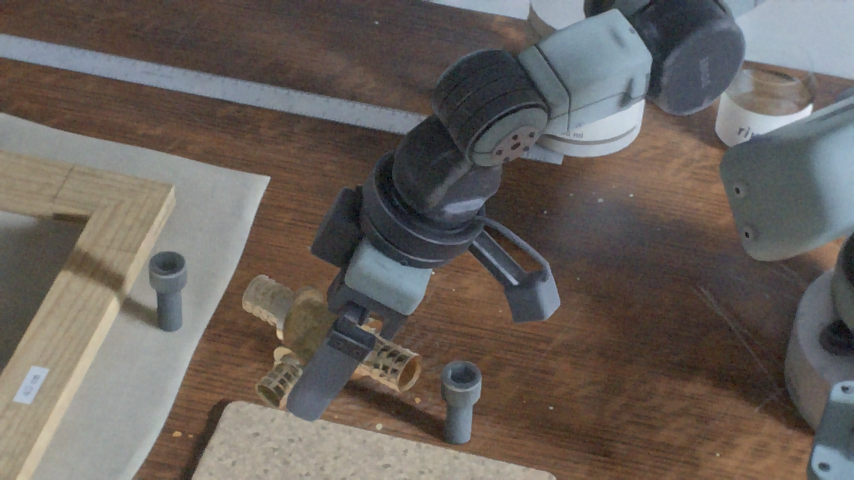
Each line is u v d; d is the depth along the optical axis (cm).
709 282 130.3
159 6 150.3
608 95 87.2
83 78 143.5
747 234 74.7
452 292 128.6
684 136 141.4
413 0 152.2
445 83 84.7
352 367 91.6
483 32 149.6
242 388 121.6
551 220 134.2
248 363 123.2
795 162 71.0
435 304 127.7
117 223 129.4
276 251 130.8
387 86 144.2
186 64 145.2
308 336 97.3
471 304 127.9
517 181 137.0
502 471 117.1
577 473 117.6
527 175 137.5
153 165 136.6
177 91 142.8
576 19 133.1
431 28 149.7
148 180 132.7
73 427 118.6
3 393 118.0
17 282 127.5
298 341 97.2
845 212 70.5
